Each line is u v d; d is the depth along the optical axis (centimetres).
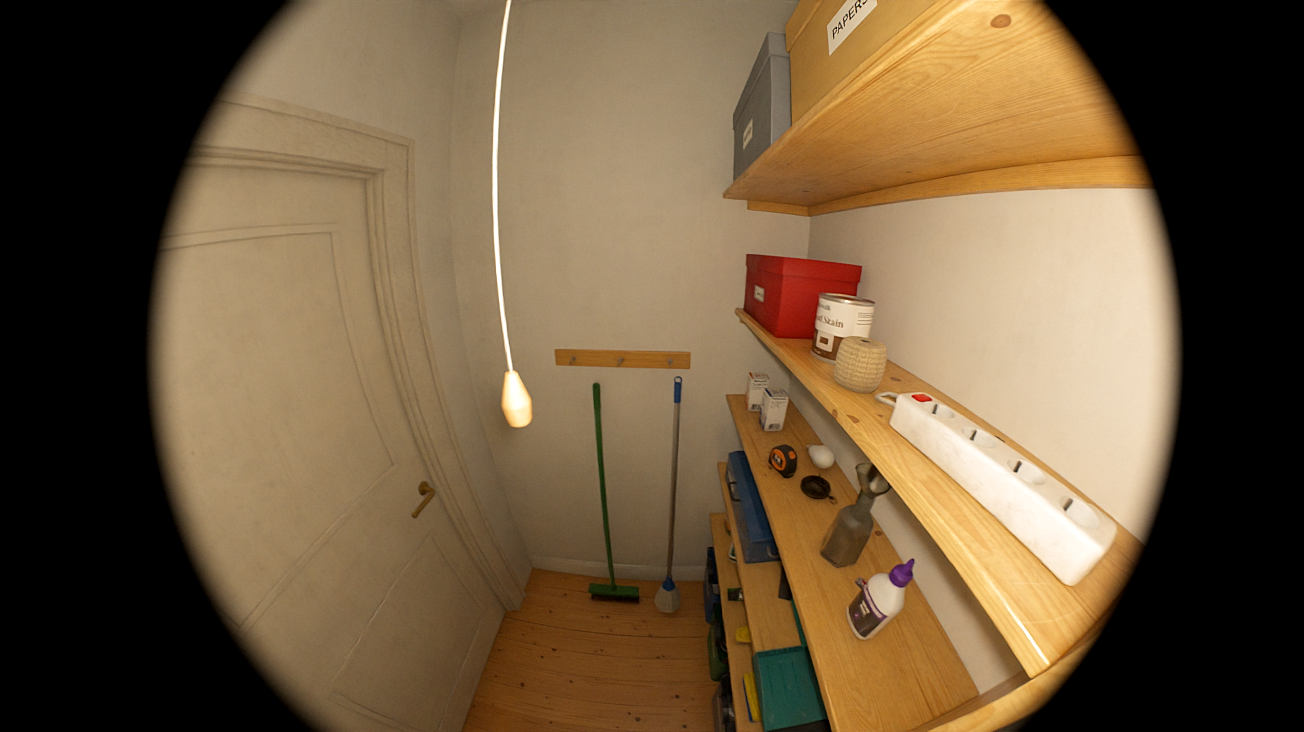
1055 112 9.2
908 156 30.3
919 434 25.6
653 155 82.4
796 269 59.3
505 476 126.0
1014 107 11.8
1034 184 18.5
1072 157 12.5
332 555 42.2
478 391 110.8
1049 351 20.3
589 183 85.4
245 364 28.4
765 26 65.0
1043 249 20.0
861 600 31.0
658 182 85.3
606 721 76.2
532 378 108.2
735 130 73.1
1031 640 6.3
